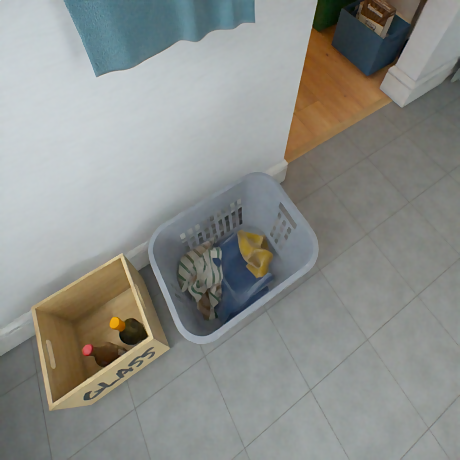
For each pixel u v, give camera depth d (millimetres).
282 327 1046
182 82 663
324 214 1260
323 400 940
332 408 929
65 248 836
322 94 1615
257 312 1072
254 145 1022
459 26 1289
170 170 859
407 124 1500
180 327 791
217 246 1152
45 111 536
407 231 1216
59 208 718
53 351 845
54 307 907
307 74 1697
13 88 481
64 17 453
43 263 827
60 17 450
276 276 1131
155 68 600
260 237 1176
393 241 1196
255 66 757
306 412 925
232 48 675
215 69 690
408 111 1544
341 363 989
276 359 998
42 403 948
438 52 1358
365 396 943
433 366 981
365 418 916
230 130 886
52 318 923
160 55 586
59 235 784
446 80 1653
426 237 1202
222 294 1069
